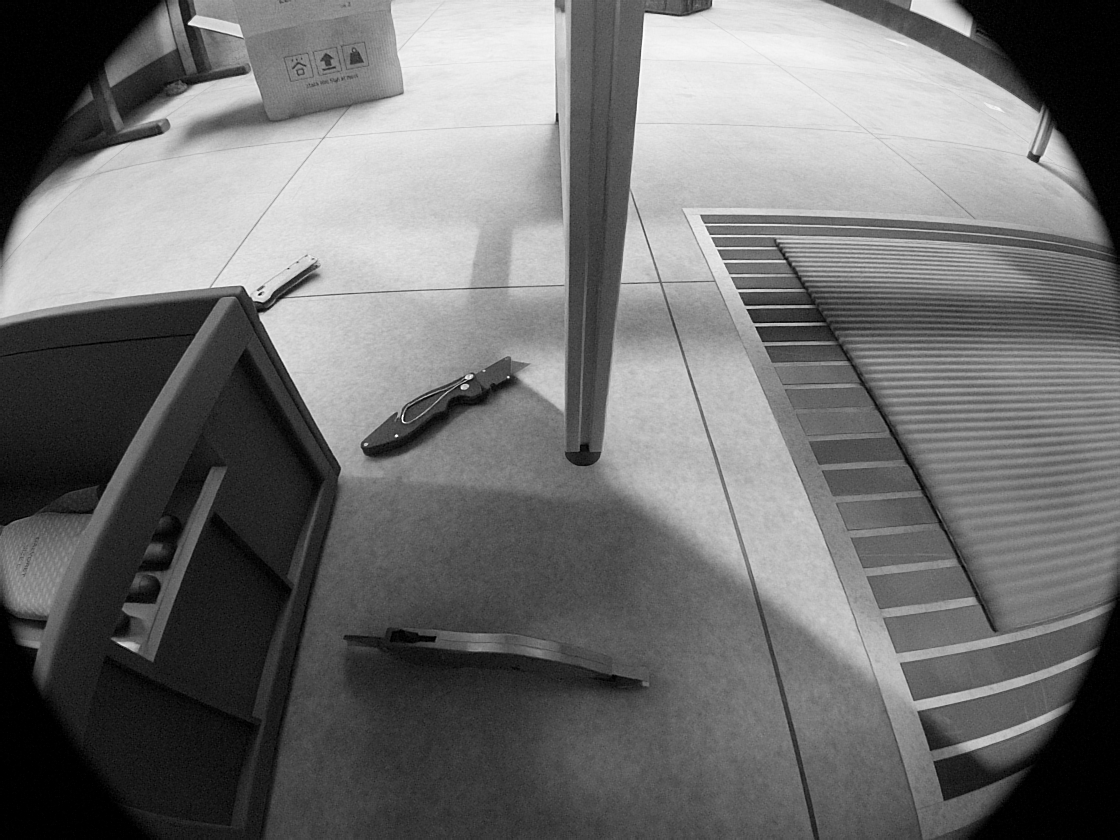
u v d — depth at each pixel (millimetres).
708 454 454
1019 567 365
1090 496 405
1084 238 773
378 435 455
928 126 1106
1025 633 336
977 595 359
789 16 2169
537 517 413
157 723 205
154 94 1467
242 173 901
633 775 293
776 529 404
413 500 424
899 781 281
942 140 1043
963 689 314
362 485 435
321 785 287
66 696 147
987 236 735
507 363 523
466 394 488
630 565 385
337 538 401
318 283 639
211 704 238
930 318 576
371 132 1013
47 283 683
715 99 1150
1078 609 336
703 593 370
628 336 563
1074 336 563
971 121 1184
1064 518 392
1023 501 406
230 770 254
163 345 307
